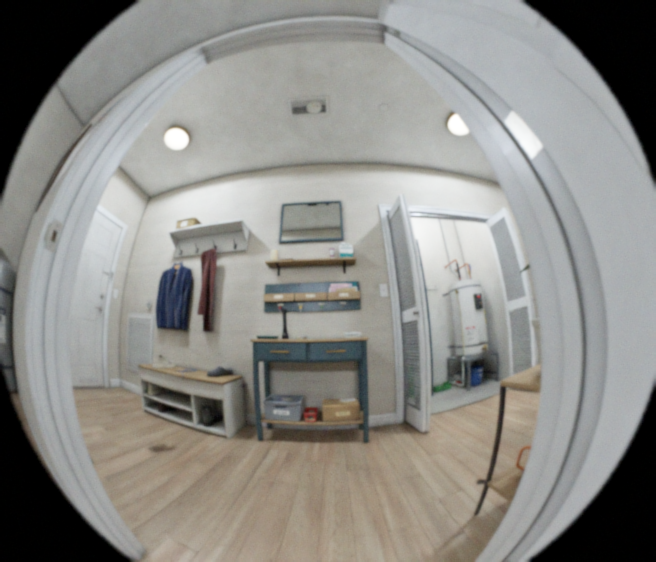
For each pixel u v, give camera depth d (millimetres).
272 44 527
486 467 582
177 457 734
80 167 182
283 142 1902
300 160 2187
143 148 1434
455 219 2151
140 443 691
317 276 1889
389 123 1672
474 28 91
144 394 1233
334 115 1606
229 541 258
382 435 1325
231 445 1088
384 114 1569
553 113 77
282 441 1267
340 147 2019
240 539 287
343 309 1796
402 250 1789
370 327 1763
